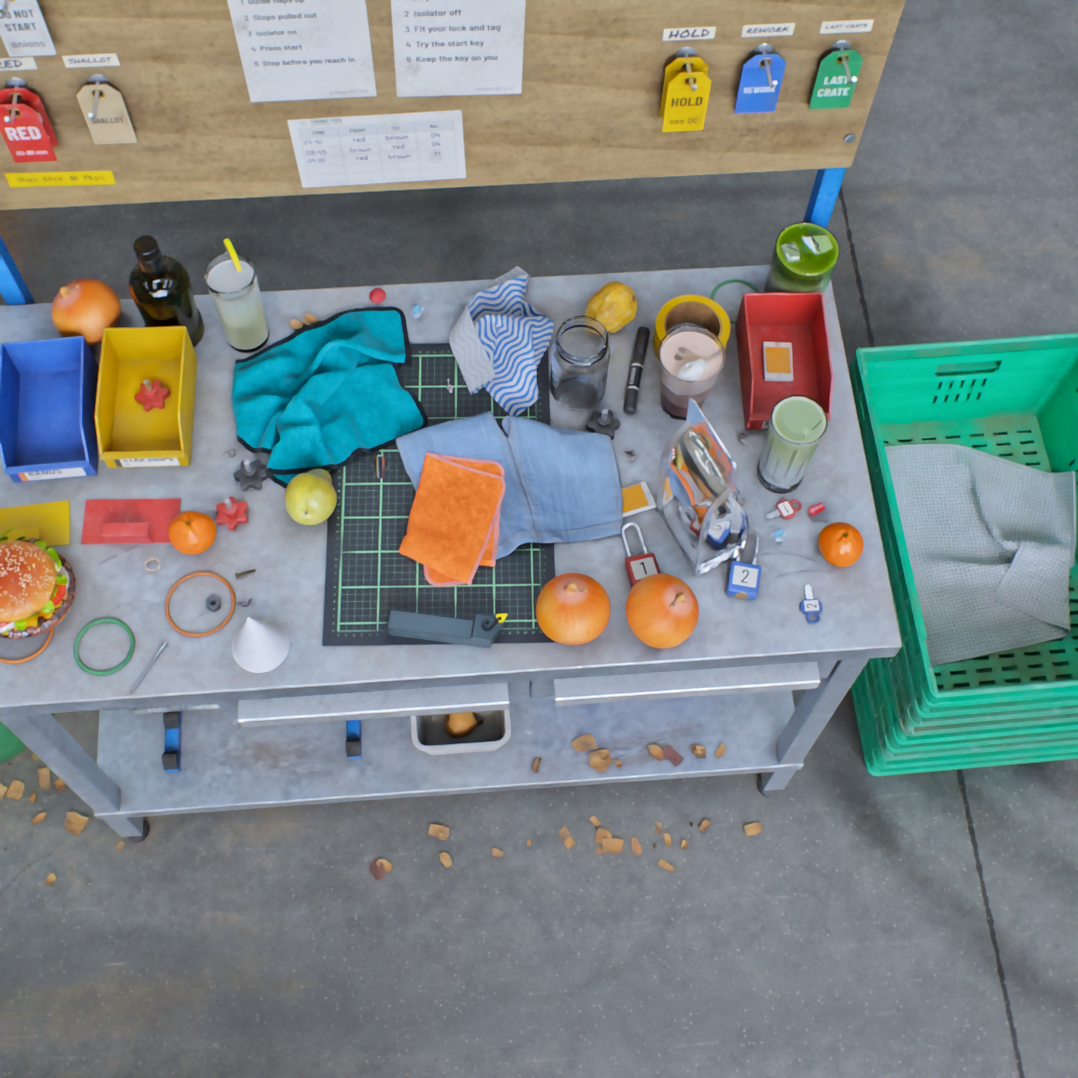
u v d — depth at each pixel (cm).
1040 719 221.9
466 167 182.4
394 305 204.2
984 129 322.4
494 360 199.6
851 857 252.8
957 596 233.3
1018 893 250.7
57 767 209.4
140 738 238.7
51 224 306.6
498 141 178.5
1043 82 328.6
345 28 159.6
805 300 198.1
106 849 250.8
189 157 176.7
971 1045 239.9
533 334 200.0
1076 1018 242.0
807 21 164.1
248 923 246.0
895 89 326.8
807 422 181.0
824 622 185.0
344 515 189.7
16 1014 239.0
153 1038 237.8
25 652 181.2
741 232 309.2
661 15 161.5
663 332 197.5
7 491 190.7
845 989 243.3
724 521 177.5
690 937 246.4
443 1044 238.3
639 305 205.0
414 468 191.8
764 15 162.8
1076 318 301.5
